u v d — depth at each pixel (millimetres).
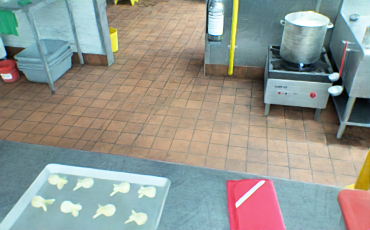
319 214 954
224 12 3066
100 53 3748
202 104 3107
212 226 922
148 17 5320
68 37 3717
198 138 2671
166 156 2493
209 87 3380
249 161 2435
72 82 3505
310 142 2613
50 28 3699
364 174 1926
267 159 2452
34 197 985
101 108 3072
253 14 3121
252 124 2824
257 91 3295
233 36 3206
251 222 892
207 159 2458
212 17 3041
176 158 2472
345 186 2223
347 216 802
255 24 3172
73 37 3702
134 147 2589
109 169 1119
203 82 3473
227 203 973
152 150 2554
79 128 2813
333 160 2437
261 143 2608
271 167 2380
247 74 3493
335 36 2928
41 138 2706
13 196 1028
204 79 3529
